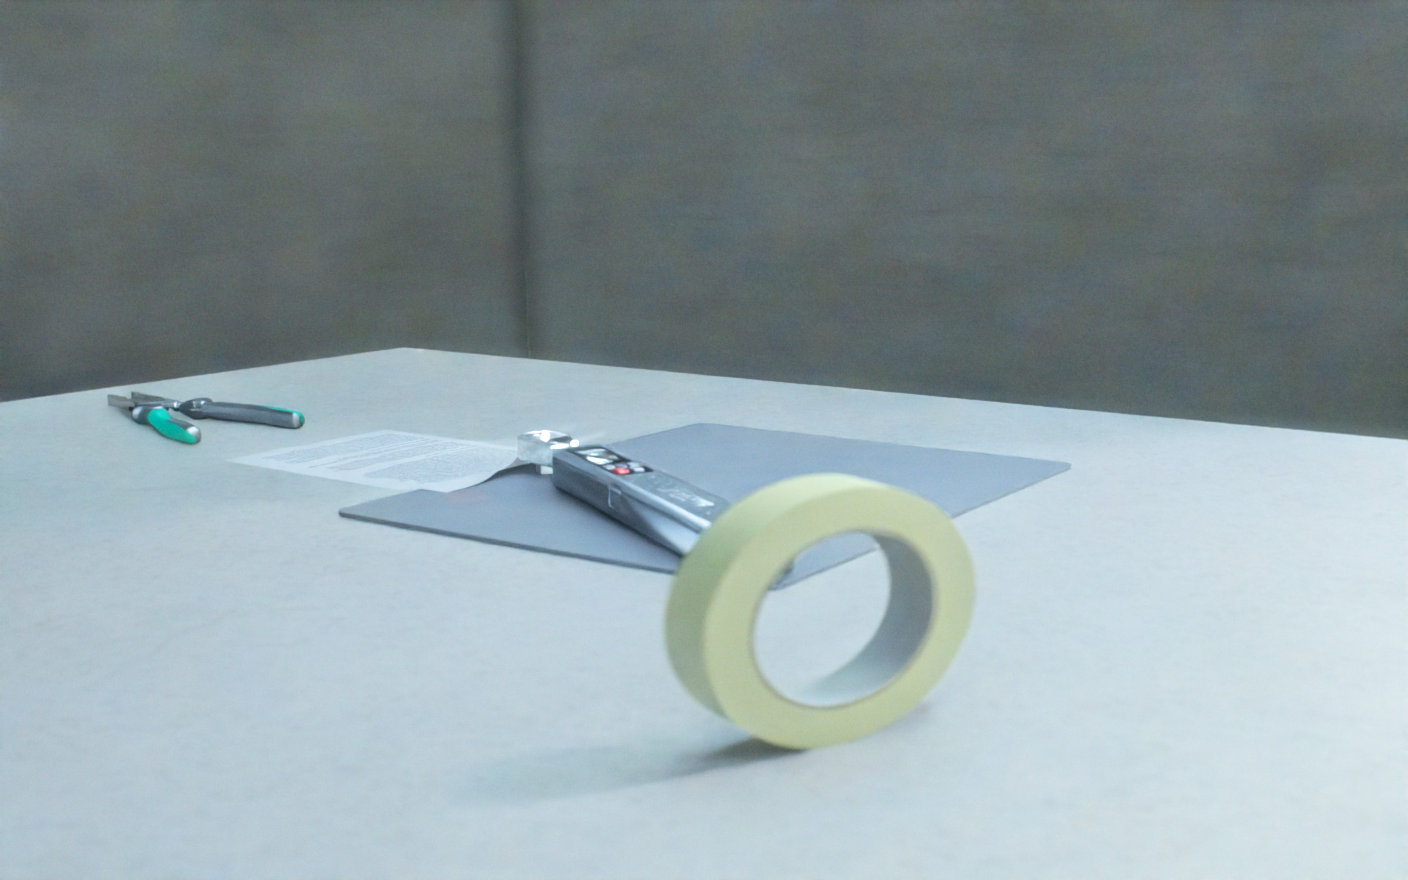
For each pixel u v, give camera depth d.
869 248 1.652
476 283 1.901
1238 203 1.404
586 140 1.853
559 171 1.890
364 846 0.468
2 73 1.400
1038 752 0.539
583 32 1.818
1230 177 1.403
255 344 1.666
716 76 1.719
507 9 1.864
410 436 1.155
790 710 0.532
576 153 1.867
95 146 1.484
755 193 1.724
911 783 0.513
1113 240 1.485
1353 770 0.518
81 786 0.512
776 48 1.663
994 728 0.562
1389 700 0.585
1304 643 0.655
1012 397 1.590
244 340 1.654
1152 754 0.536
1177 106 1.417
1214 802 0.495
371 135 1.739
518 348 1.975
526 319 1.978
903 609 0.571
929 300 1.622
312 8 1.649
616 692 0.604
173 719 0.575
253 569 0.786
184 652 0.654
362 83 1.717
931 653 0.562
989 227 1.561
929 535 0.548
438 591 0.745
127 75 1.497
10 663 0.639
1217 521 0.875
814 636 0.672
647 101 1.784
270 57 1.619
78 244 1.488
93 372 1.523
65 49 1.443
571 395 1.350
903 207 1.615
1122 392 1.516
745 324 1.773
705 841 0.471
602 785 0.514
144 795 0.505
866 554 0.809
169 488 0.980
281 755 0.540
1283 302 1.400
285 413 1.186
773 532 0.509
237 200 1.618
